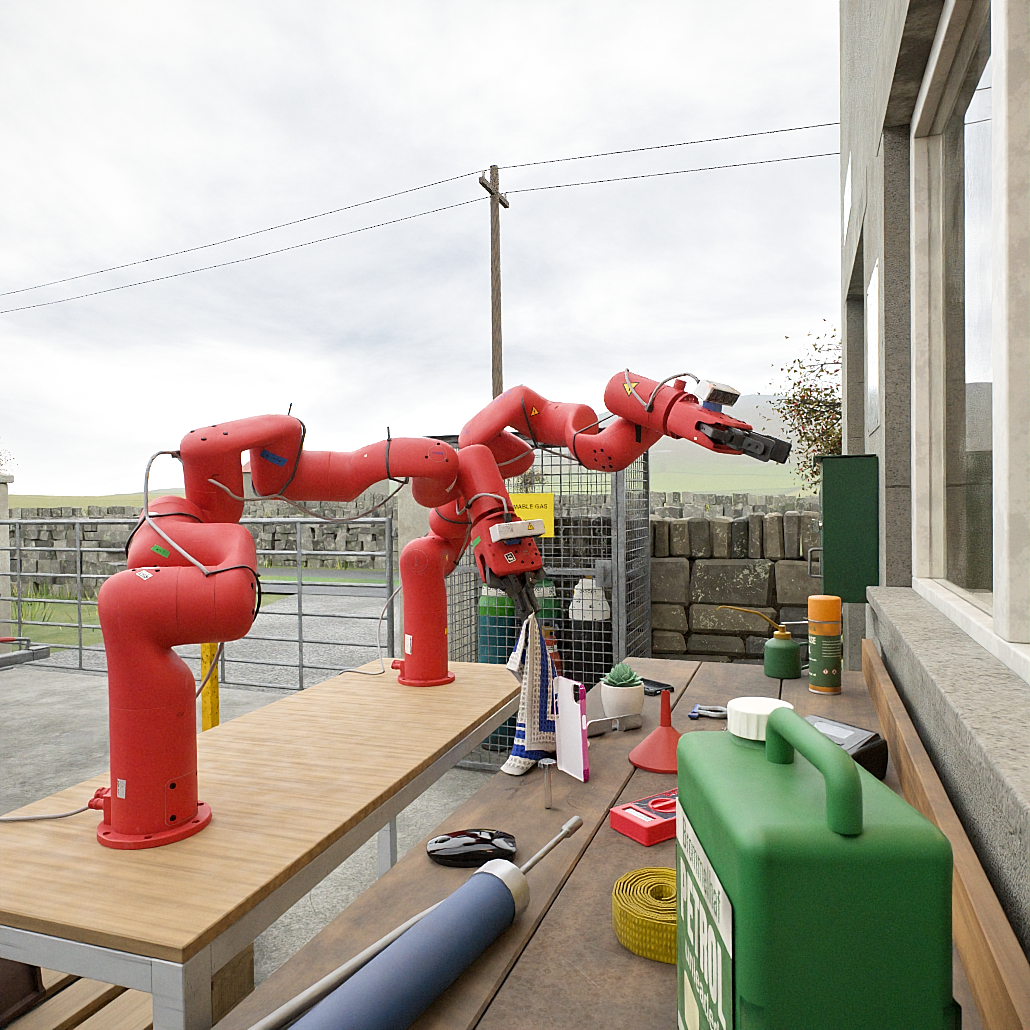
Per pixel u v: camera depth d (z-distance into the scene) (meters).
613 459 1.254
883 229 1.682
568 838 0.934
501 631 3.854
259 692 5.155
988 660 0.909
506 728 3.868
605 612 3.708
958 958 0.681
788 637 1.767
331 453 1.245
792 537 3.656
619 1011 0.616
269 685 4.827
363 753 1.171
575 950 0.701
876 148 1.805
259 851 0.843
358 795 1.002
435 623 1.613
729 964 0.412
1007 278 0.881
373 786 1.033
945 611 1.269
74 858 0.832
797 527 3.652
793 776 0.469
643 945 0.687
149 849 0.851
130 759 0.865
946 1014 0.388
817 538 3.616
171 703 0.880
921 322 1.602
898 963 0.387
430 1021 0.607
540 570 1.258
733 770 0.481
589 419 1.403
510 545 1.232
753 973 0.392
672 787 1.097
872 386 1.942
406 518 4.390
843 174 3.268
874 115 1.870
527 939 0.723
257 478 1.214
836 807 0.392
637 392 1.204
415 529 4.370
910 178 1.642
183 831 0.876
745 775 0.472
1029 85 0.869
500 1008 0.622
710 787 0.468
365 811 0.967
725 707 1.516
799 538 3.661
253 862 0.817
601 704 1.550
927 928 0.387
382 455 1.208
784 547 3.790
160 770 0.872
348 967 0.651
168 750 0.878
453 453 1.230
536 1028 0.598
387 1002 0.563
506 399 1.448
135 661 0.862
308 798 0.994
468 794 3.301
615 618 3.314
